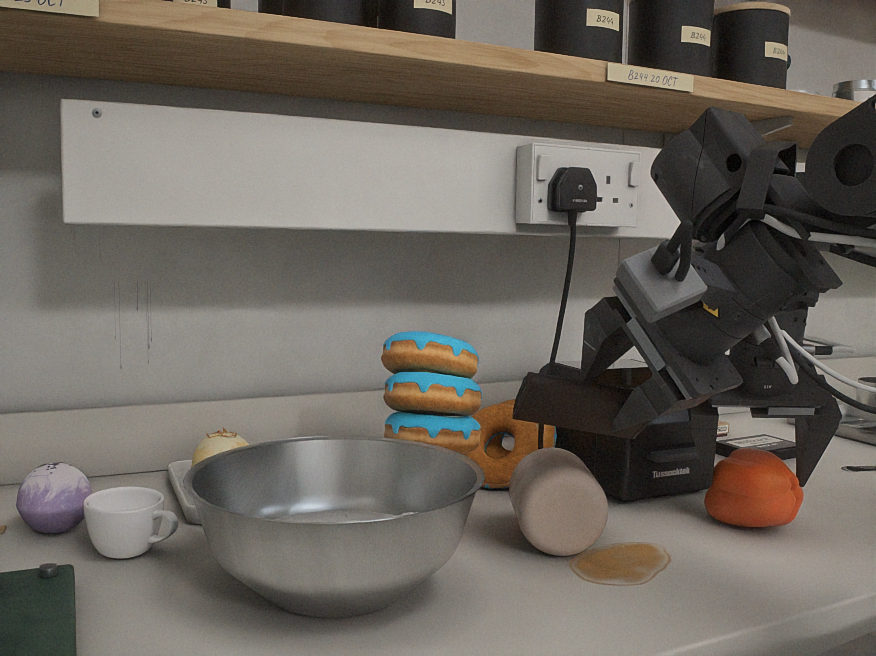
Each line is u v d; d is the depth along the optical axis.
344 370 1.023
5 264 0.843
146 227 0.901
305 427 0.991
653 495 0.839
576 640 0.539
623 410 0.587
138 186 0.704
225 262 0.944
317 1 0.724
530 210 0.842
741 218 0.491
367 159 0.794
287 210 0.765
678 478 0.852
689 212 0.525
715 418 0.725
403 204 0.816
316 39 0.699
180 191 0.720
